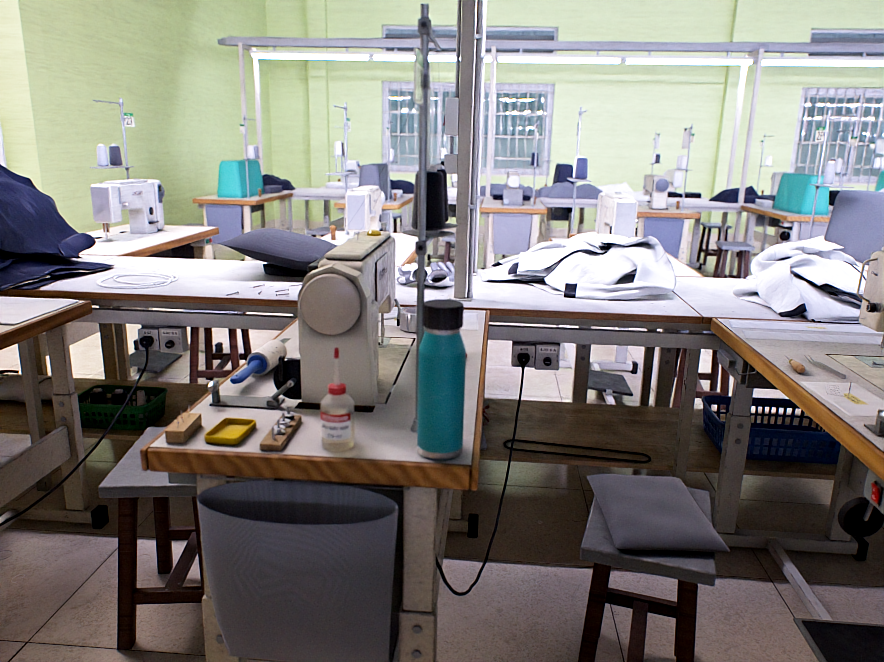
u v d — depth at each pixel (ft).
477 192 8.712
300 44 22.615
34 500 8.081
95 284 7.847
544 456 7.827
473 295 7.734
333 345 4.240
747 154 21.793
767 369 5.496
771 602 6.557
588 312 7.086
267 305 7.349
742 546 7.331
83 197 18.368
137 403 8.454
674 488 5.280
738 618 6.320
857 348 5.973
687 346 7.105
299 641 3.731
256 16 30.468
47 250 8.267
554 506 8.204
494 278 8.537
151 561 6.965
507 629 6.099
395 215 26.181
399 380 4.896
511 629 6.101
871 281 5.425
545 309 7.145
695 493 5.467
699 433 8.567
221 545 3.556
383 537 3.518
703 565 4.522
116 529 7.518
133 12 20.451
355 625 3.628
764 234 24.028
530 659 5.751
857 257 10.788
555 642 5.954
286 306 7.335
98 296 7.481
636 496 5.132
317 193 22.822
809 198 18.626
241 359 12.172
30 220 8.235
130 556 5.643
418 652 3.992
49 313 6.521
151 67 21.613
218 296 7.392
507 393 11.919
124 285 7.831
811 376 5.196
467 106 6.983
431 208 3.993
